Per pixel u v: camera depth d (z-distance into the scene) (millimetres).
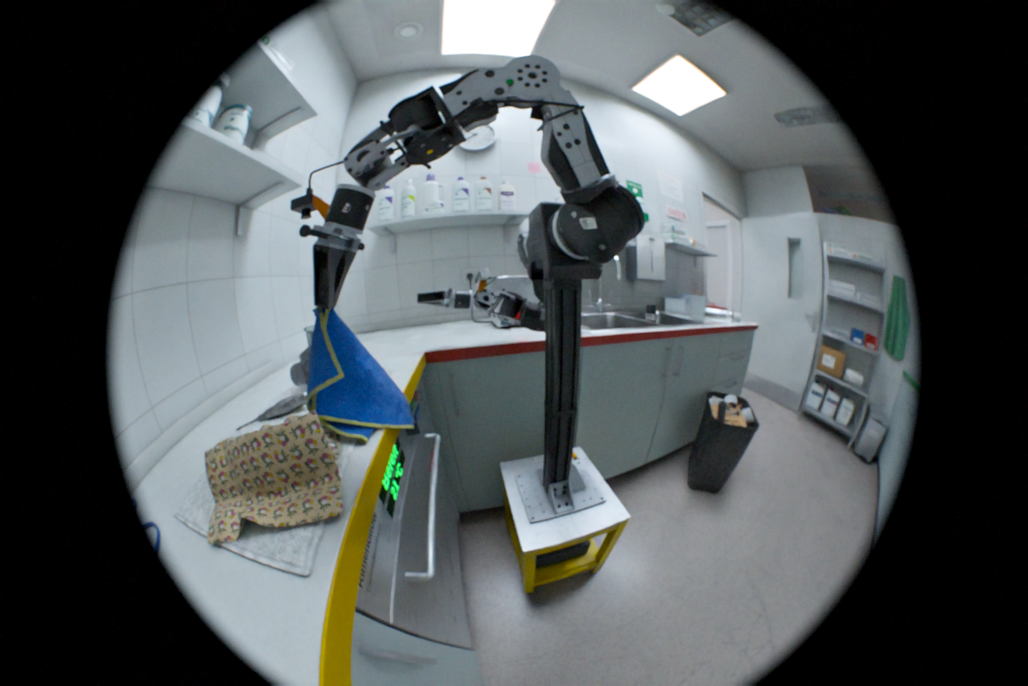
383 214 894
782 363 1392
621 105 973
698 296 1598
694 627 250
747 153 917
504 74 111
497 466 883
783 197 913
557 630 426
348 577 98
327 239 180
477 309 662
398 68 560
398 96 710
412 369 524
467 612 510
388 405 311
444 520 598
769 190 1056
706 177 1289
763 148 680
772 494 638
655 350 893
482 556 779
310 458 168
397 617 142
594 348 818
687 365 978
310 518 120
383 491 266
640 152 1139
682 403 1055
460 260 1174
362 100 644
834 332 667
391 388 332
